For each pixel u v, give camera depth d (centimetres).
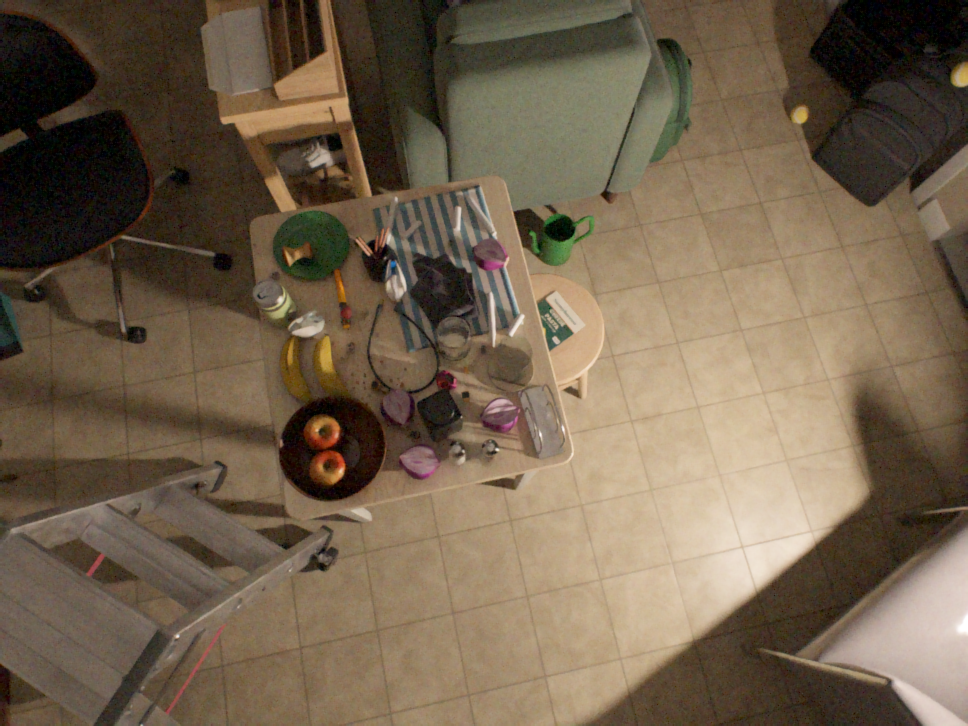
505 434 136.3
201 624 132.1
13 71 171.0
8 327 218.8
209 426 210.7
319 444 127.0
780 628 196.0
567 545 201.9
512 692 189.7
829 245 233.4
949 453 212.3
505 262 142.6
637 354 220.3
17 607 123.6
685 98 211.0
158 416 211.4
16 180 182.9
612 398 215.7
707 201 237.7
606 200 237.1
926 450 212.4
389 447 135.1
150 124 243.1
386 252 139.8
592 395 215.9
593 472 208.5
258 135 162.3
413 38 182.7
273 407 137.1
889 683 125.7
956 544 162.6
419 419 136.9
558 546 201.7
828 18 262.9
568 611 196.3
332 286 145.2
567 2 159.2
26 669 120.5
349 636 193.3
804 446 212.1
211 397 213.5
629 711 188.8
